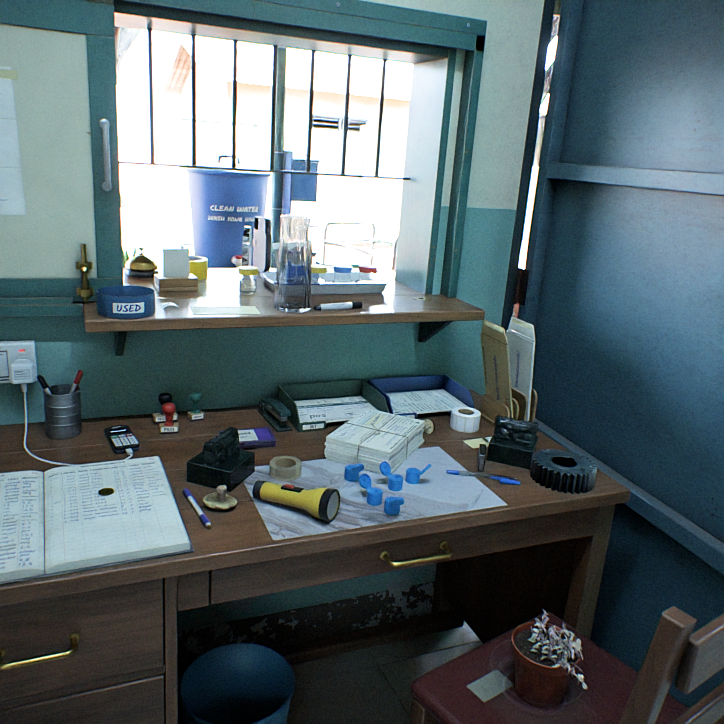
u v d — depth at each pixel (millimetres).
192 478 1293
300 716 1754
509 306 1924
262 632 1928
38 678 1046
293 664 1779
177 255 1638
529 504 1307
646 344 1516
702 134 1358
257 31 1466
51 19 1298
